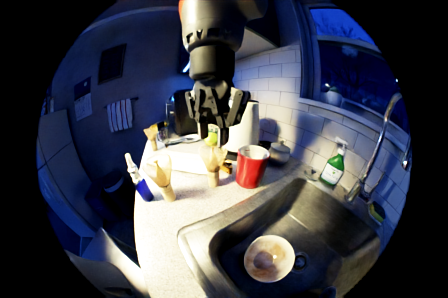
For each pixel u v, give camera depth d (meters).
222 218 0.186
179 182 0.274
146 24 0.279
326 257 0.121
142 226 0.140
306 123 0.341
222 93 0.140
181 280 0.068
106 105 0.525
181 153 0.402
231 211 0.201
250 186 0.255
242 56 0.483
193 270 0.088
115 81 0.480
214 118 0.674
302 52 0.223
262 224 0.318
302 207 0.297
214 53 0.100
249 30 0.209
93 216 0.397
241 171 0.248
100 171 0.676
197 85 0.160
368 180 0.119
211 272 0.089
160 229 0.147
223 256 0.220
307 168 0.342
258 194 0.242
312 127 0.322
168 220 0.169
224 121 0.165
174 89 0.870
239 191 0.257
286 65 0.314
